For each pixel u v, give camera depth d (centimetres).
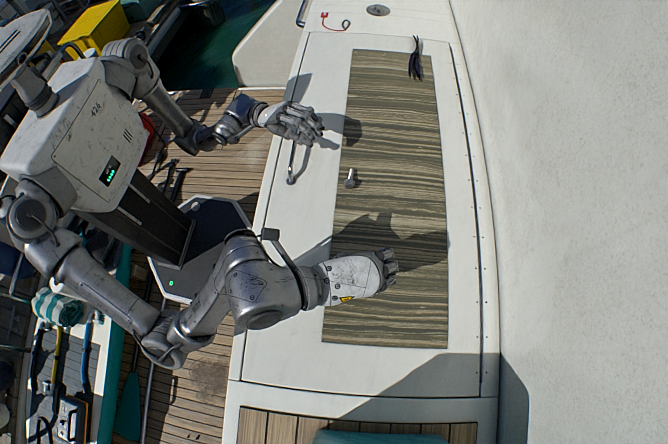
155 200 107.8
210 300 45.9
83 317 121.2
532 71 50.9
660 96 22.3
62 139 46.6
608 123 31.6
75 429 92.5
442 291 63.1
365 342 59.5
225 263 42.0
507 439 47.6
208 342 54.1
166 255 119.8
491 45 69.9
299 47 93.3
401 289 63.5
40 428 97.1
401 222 69.1
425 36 95.9
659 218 23.6
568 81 39.8
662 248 22.9
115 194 65.6
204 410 130.0
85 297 49.5
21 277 122.5
